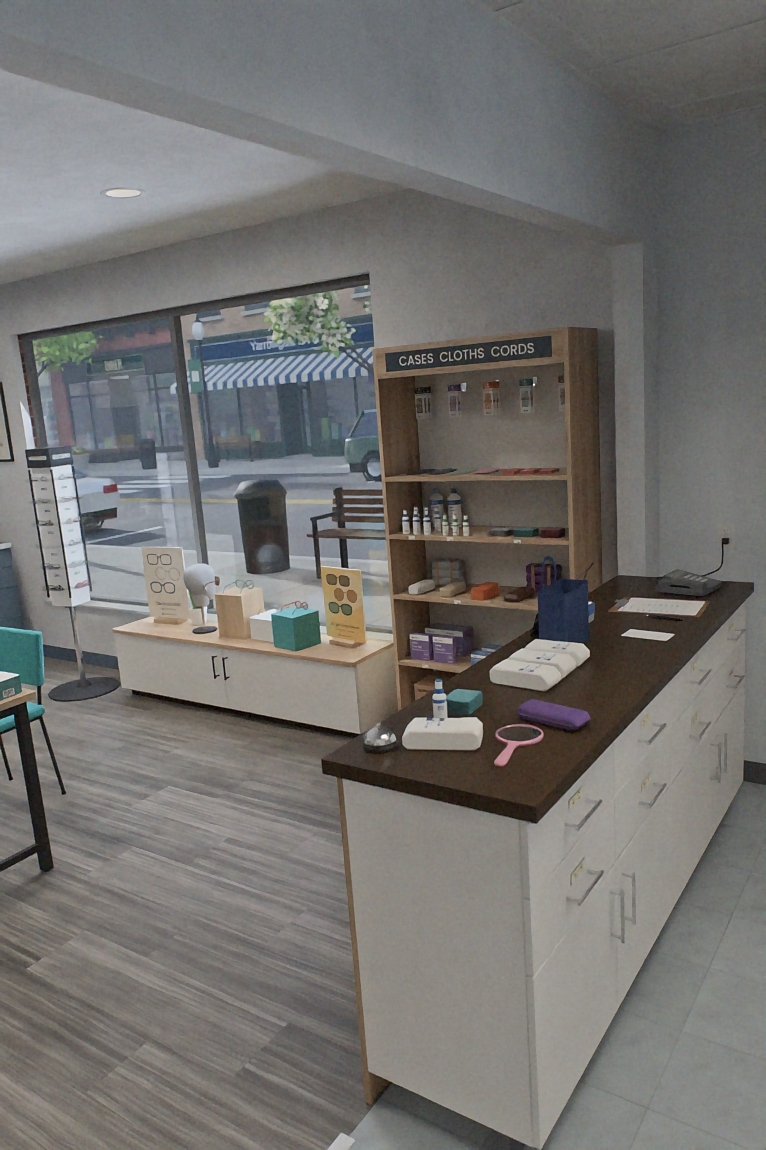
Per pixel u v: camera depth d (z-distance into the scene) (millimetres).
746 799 3638
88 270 5480
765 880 3054
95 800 4096
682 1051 2312
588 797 2056
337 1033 2472
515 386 3997
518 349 3604
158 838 3684
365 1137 2118
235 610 4985
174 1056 2431
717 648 3070
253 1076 2337
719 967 2626
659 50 2591
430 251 4114
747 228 3338
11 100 2609
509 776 1875
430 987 2012
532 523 4095
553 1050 1960
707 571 3700
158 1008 2632
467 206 3962
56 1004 2685
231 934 2975
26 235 4502
